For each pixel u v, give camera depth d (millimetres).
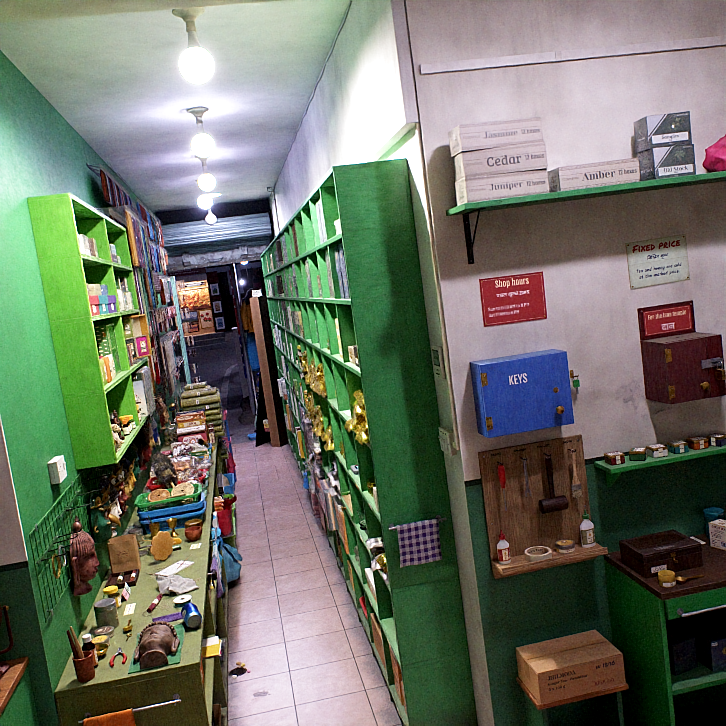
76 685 2664
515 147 2555
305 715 3564
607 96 2770
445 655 3125
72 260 3387
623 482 2915
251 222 9687
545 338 2812
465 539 2927
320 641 4278
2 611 2576
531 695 2729
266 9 3227
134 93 4223
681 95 2817
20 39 3187
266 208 10023
